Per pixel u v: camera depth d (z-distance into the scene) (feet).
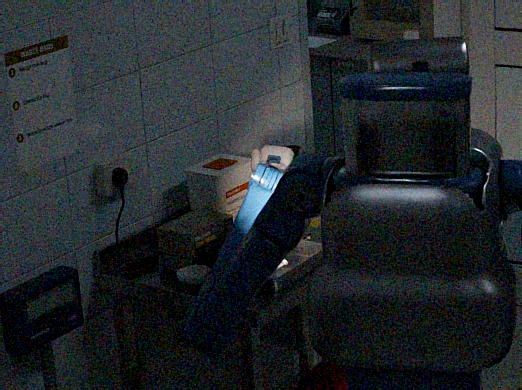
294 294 11.707
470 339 9.206
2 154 11.285
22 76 11.326
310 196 10.086
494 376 15.939
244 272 10.550
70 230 12.024
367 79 9.194
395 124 9.113
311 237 12.783
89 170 12.100
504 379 15.856
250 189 11.662
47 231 11.809
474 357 9.253
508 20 16.602
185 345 13.492
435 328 9.217
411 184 9.089
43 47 11.461
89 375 12.487
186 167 13.114
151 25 12.449
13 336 11.341
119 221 12.495
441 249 9.085
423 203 9.047
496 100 16.984
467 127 9.105
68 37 11.670
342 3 19.686
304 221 10.249
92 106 12.013
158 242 12.212
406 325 9.260
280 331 12.088
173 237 12.083
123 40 12.195
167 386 13.367
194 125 13.115
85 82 11.903
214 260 12.075
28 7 11.297
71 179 11.944
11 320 11.296
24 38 11.287
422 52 9.672
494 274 9.238
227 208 12.725
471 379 9.573
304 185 10.065
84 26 11.798
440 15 17.183
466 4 16.925
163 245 12.183
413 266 9.166
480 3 16.655
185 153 13.073
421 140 9.106
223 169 12.705
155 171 12.777
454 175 9.159
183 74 12.884
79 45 11.784
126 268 12.243
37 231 11.717
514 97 16.854
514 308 9.472
